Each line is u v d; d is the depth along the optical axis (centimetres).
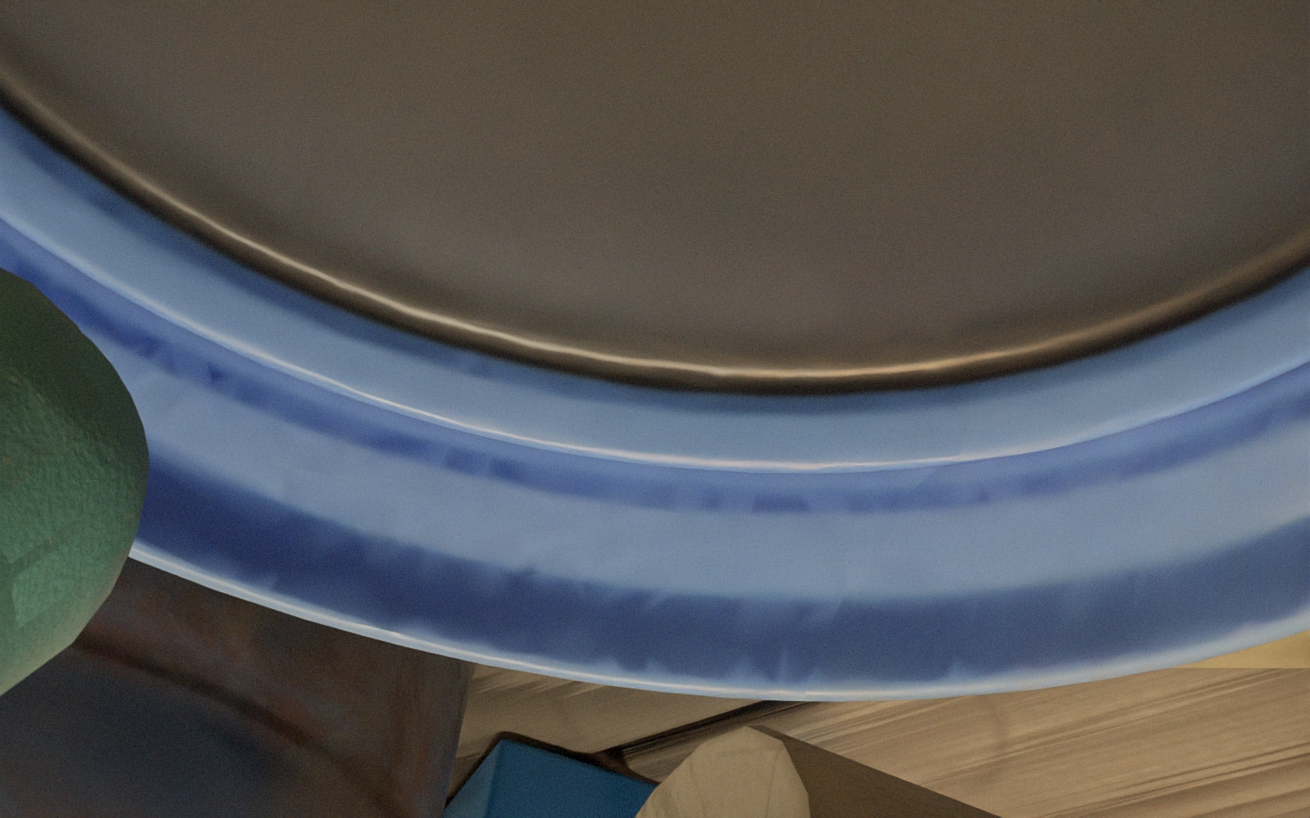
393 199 24.5
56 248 24.6
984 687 24.8
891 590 25.8
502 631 26.0
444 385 26.1
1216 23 20.7
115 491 12.8
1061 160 22.4
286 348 25.7
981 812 5.9
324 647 27.2
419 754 28.6
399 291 26.0
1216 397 23.7
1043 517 25.1
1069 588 24.9
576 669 25.9
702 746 6.3
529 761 35.2
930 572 25.7
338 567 26.0
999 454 25.1
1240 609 23.3
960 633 25.2
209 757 25.7
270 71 23.0
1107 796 33.9
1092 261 23.7
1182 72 21.2
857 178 23.0
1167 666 23.8
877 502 26.0
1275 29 20.7
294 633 26.9
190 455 25.8
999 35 21.1
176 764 25.4
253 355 25.6
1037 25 20.9
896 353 25.6
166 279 25.2
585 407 26.2
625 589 26.4
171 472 25.7
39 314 12.7
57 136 24.5
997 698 32.0
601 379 26.4
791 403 26.0
